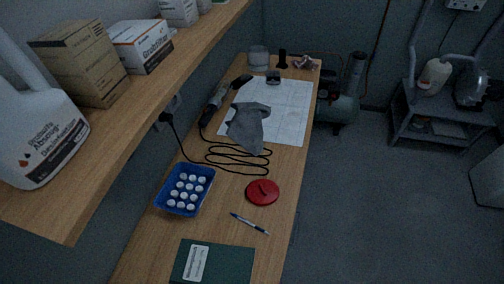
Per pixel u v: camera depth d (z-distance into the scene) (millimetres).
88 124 327
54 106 258
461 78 1538
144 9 574
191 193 805
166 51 451
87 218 258
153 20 420
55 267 446
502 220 1455
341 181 1762
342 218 1575
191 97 957
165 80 403
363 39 1686
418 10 1399
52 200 258
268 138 951
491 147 1886
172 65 434
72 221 241
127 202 679
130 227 707
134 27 405
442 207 1563
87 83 317
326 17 1620
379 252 1404
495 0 1223
